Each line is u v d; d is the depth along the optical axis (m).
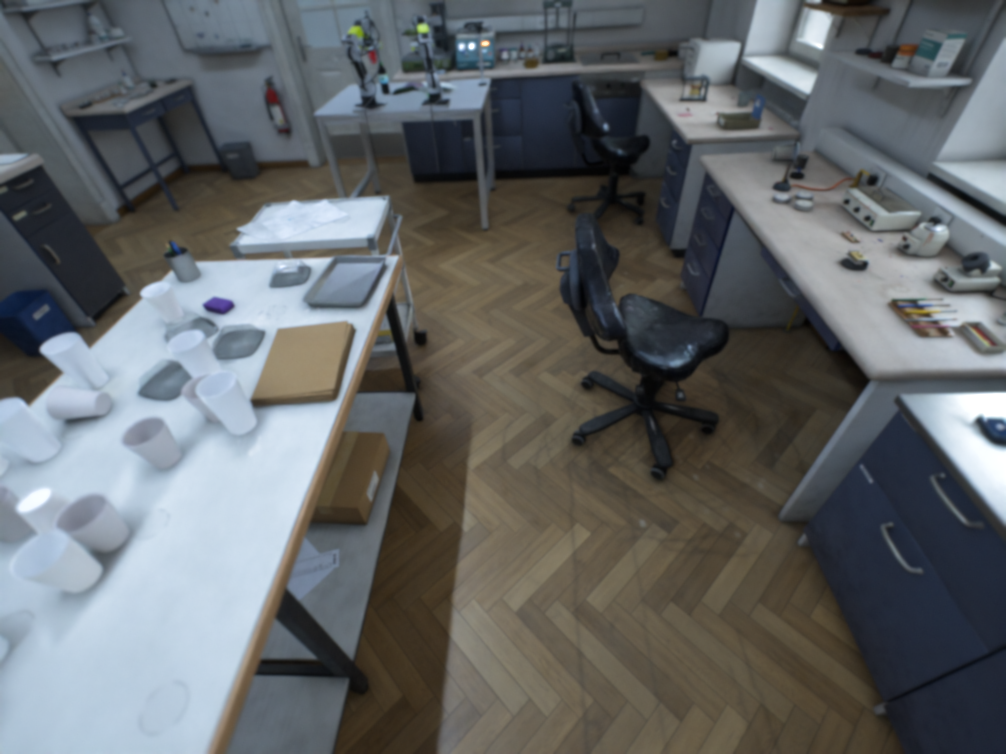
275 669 1.355
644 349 1.705
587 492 1.947
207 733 0.701
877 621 1.323
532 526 1.847
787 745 1.319
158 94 4.097
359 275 1.655
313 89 4.737
